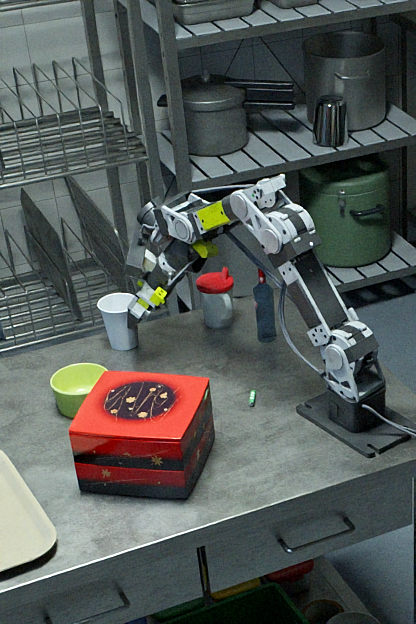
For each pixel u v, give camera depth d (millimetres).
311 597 2990
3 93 3885
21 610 2073
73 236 4243
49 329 3922
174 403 2186
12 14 3776
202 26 3681
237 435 2337
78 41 3911
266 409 2404
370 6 3843
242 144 4039
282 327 2361
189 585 2221
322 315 2255
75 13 3862
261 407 2410
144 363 2534
